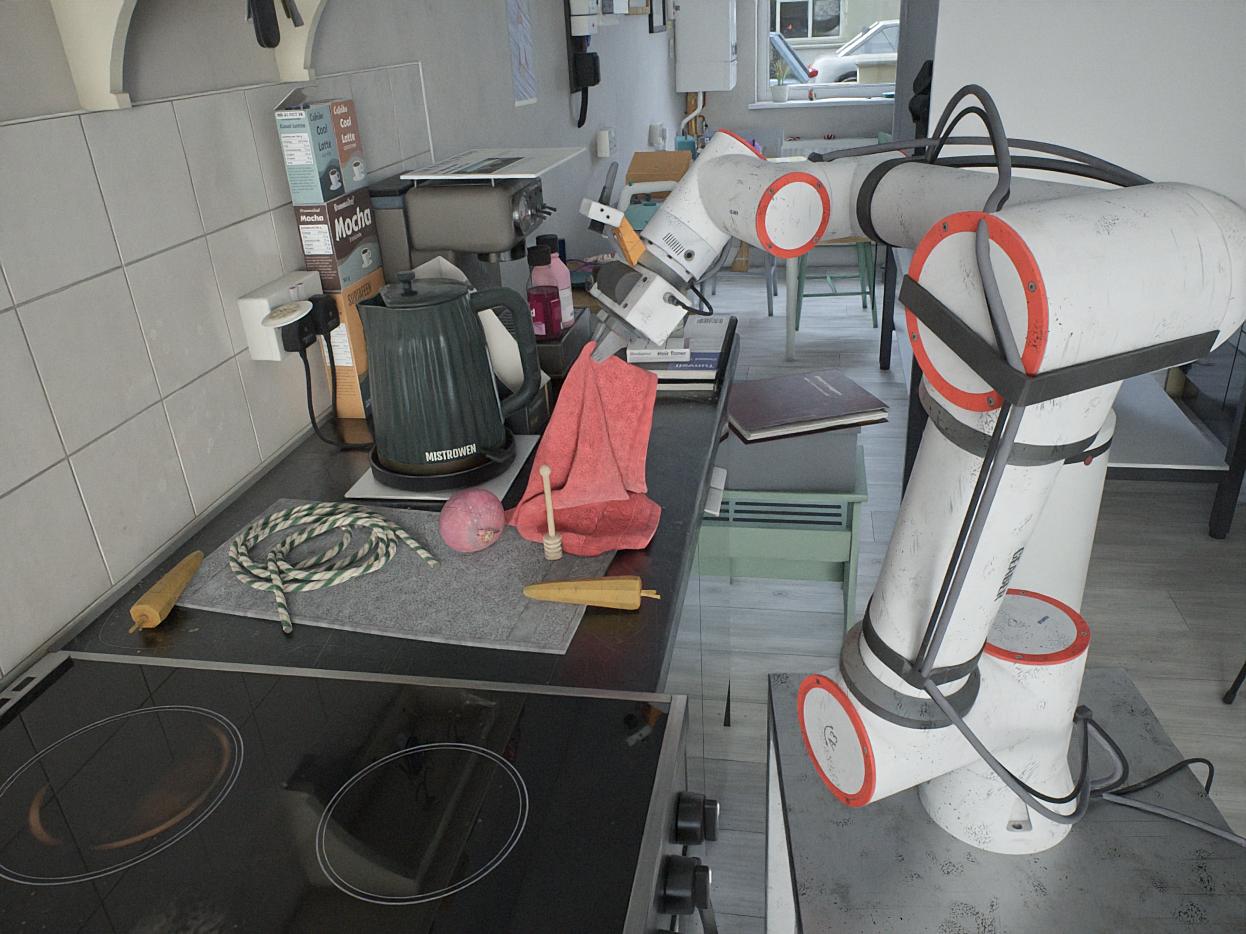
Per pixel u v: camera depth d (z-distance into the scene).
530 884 0.630
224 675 0.854
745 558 2.448
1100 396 0.550
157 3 1.061
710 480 1.262
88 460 0.970
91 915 0.625
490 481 1.208
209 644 0.925
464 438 1.179
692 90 5.050
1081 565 1.922
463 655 0.888
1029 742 0.846
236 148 1.204
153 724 0.797
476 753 0.746
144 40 1.043
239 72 1.218
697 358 1.502
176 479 1.108
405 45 1.710
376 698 0.814
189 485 1.132
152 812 0.706
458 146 1.982
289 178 1.291
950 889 0.854
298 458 1.320
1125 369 0.535
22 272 0.881
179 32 1.100
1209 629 2.335
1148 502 2.927
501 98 2.245
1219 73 2.193
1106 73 2.236
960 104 2.323
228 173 1.189
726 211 0.914
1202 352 0.560
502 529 1.041
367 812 0.695
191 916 0.620
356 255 1.398
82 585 0.967
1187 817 0.904
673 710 0.778
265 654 0.905
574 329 1.595
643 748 0.741
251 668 0.859
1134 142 2.289
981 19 2.234
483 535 1.011
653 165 3.316
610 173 0.954
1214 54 2.178
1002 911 0.830
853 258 5.732
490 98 2.169
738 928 1.644
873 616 0.745
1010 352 0.511
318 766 0.742
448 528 1.015
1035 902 0.837
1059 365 0.515
